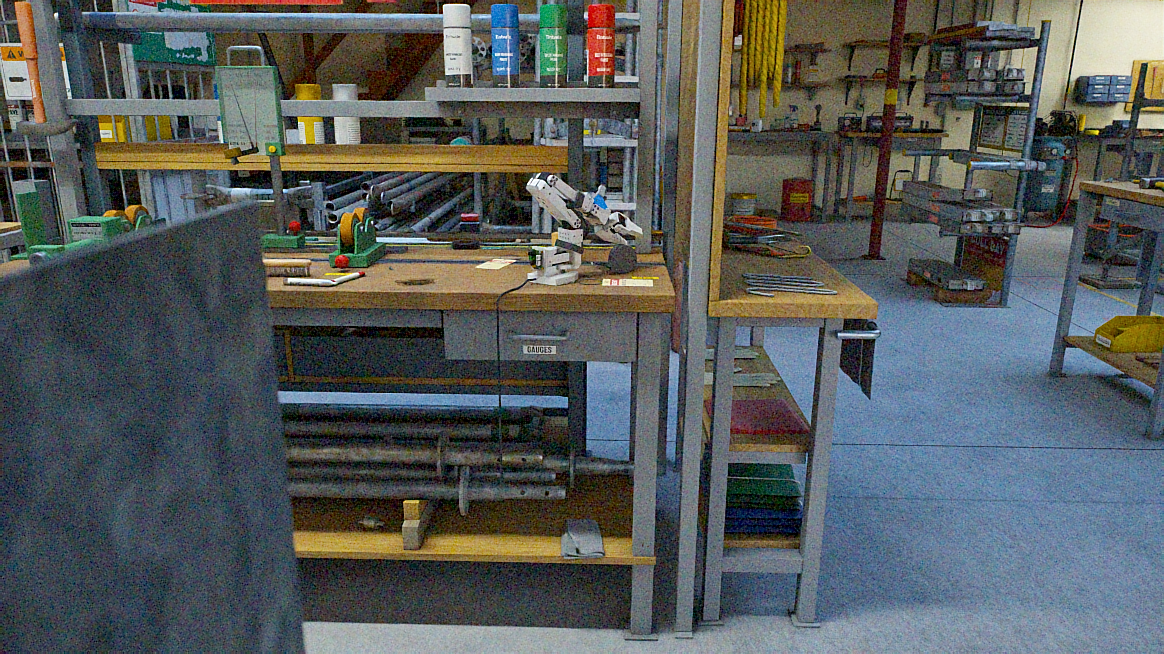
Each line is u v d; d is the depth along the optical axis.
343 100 2.122
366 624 1.983
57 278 0.152
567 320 1.723
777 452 1.921
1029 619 2.016
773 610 2.046
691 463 1.830
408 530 1.888
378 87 7.896
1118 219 3.290
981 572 2.214
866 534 2.402
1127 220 3.233
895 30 5.977
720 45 1.582
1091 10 8.101
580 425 2.298
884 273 5.919
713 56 1.587
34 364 0.147
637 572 1.895
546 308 1.688
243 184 4.704
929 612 2.042
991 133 5.225
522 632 1.957
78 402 0.159
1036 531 2.424
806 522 1.920
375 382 2.329
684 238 2.290
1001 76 4.678
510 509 2.092
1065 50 8.212
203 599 0.210
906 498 2.618
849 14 8.179
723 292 1.777
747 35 1.612
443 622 1.992
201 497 0.208
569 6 1.990
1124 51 8.198
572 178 2.106
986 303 5.006
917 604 2.073
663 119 8.518
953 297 5.081
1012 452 2.960
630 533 1.981
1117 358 3.390
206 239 0.209
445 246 2.385
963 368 3.868
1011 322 4.658
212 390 0.213
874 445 3.013
